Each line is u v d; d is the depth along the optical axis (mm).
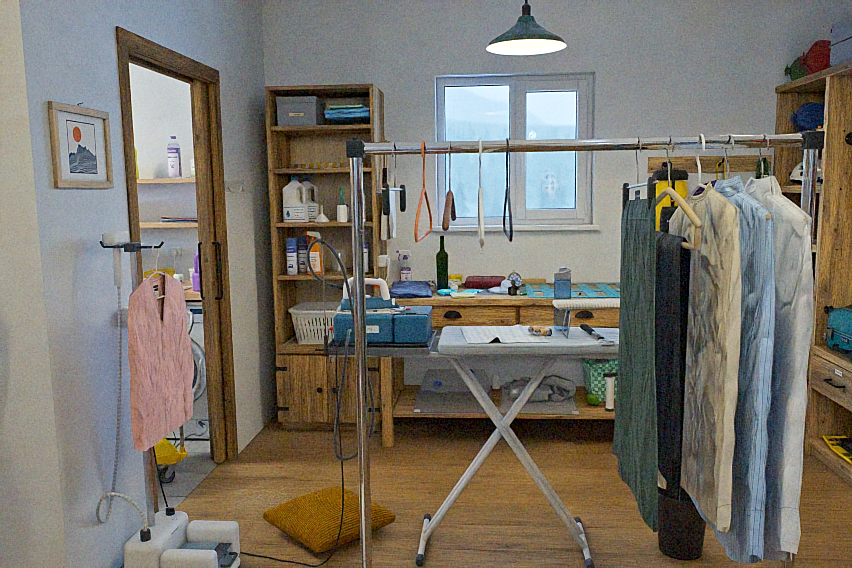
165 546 2672
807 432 4031
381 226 4399
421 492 3605
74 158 2500
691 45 4450
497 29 4529
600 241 4653
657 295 1490
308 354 4468
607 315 4045
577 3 4470
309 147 4710
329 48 4628
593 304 2832
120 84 2821
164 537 2681
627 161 4573
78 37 2541
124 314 2805
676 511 2880
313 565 2902
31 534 2458
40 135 2322
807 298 1239
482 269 4739
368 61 4619
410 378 4877
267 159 4740
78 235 2537
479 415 4192
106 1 2730
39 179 2316
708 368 1370
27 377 2382
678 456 1356
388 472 3867
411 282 4560
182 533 2822
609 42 4486
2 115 2270
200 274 3912
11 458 2426
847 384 3572
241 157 4235
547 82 4608
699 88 4479
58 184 2389
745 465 1318
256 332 4502
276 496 3582
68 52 2480
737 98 4469
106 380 2722
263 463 4021
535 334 2937
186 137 4780
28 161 2283
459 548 3038
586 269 4684
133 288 2625
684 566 2868
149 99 4766
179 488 3696
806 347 1250
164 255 4901
